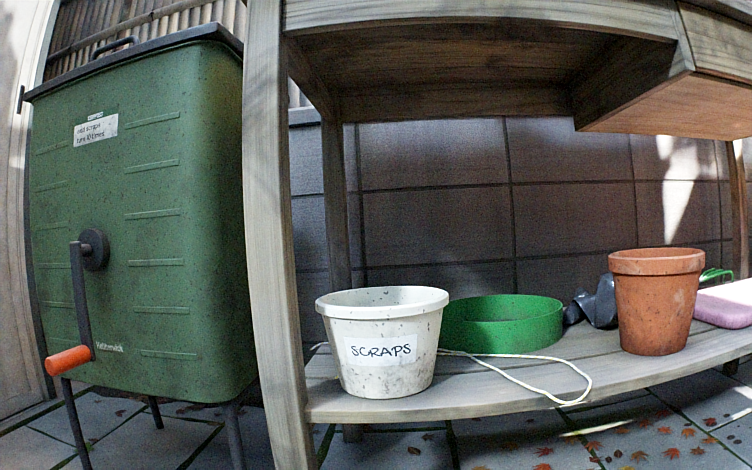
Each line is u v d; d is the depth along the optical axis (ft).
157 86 1.773
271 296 1.460
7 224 2.907
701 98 1.716
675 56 1.417
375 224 3.684
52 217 1.854
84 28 3.986
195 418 3.389
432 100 2.961
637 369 1.503
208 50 1.784
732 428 1.938
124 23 3.879
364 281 3.713
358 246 3.700
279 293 1.458
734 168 2.771
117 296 1.835
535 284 3.597
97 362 1.869
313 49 2.220
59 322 1.881
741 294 1.964
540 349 2.028
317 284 3.730
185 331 1.812
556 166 3.560
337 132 2.980
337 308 1.559
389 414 1.490
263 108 1.448
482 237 3.623
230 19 3.836
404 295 2.003
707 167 3.421
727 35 1.302
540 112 2.906
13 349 2.800
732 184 2.833
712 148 3.408
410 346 1.566
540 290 3.595
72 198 1.836
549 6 1.396
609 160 3.518
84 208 1.831
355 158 3.684
